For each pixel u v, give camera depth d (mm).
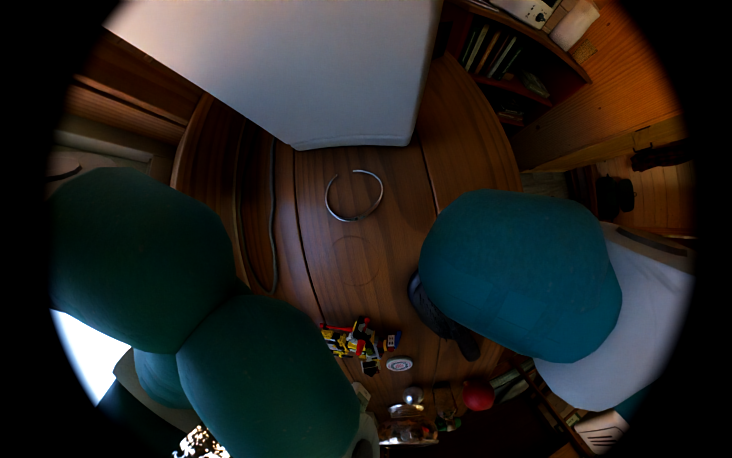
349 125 96
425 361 136
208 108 75
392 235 142
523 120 448
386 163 142
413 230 139
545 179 746
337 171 149
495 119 120
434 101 133
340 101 67
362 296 147
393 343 119
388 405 141
